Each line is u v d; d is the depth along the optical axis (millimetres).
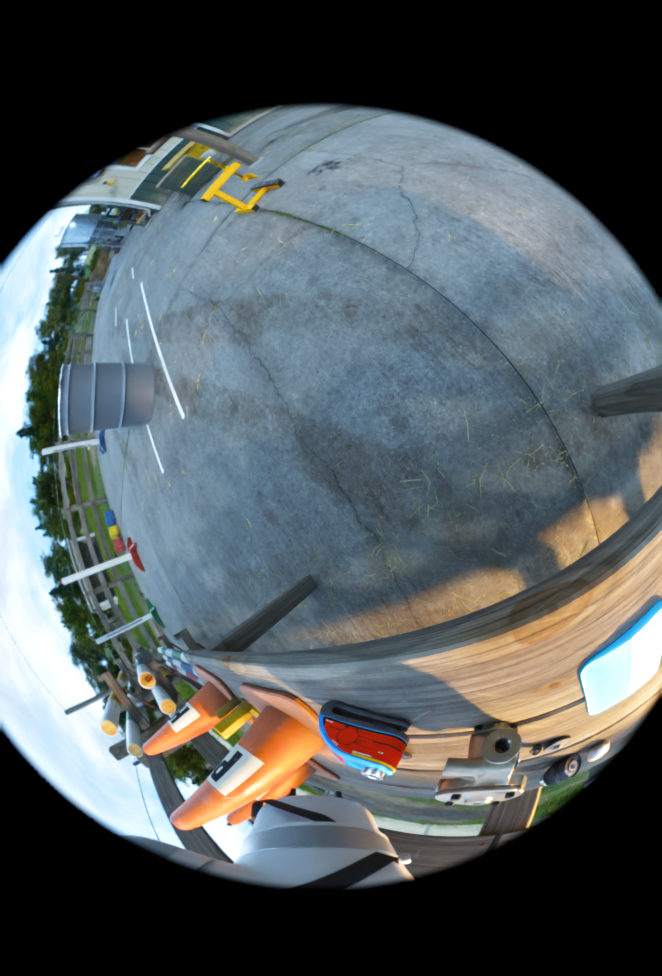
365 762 113
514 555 563
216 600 1683
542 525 499
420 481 693
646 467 218
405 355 619
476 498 607
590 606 65
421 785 173
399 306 576
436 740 141
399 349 623
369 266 571
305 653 243
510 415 500
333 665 189
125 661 3037
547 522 488
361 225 507
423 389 621
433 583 733
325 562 966
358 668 170
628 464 275
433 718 139
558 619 79
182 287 1174
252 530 1186
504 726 92
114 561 2860
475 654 113
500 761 53
